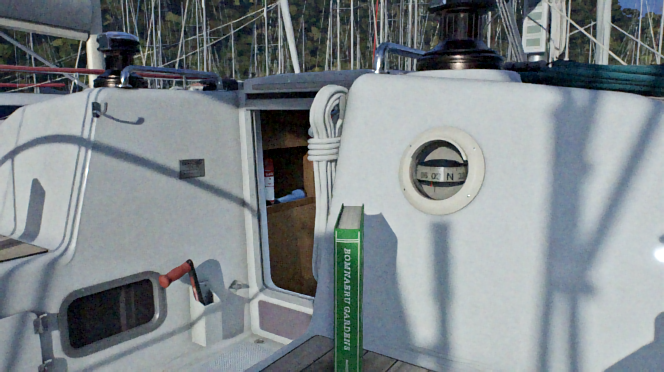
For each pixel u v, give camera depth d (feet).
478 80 2.554
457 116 2.538
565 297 2.146
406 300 2.549
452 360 2.352
